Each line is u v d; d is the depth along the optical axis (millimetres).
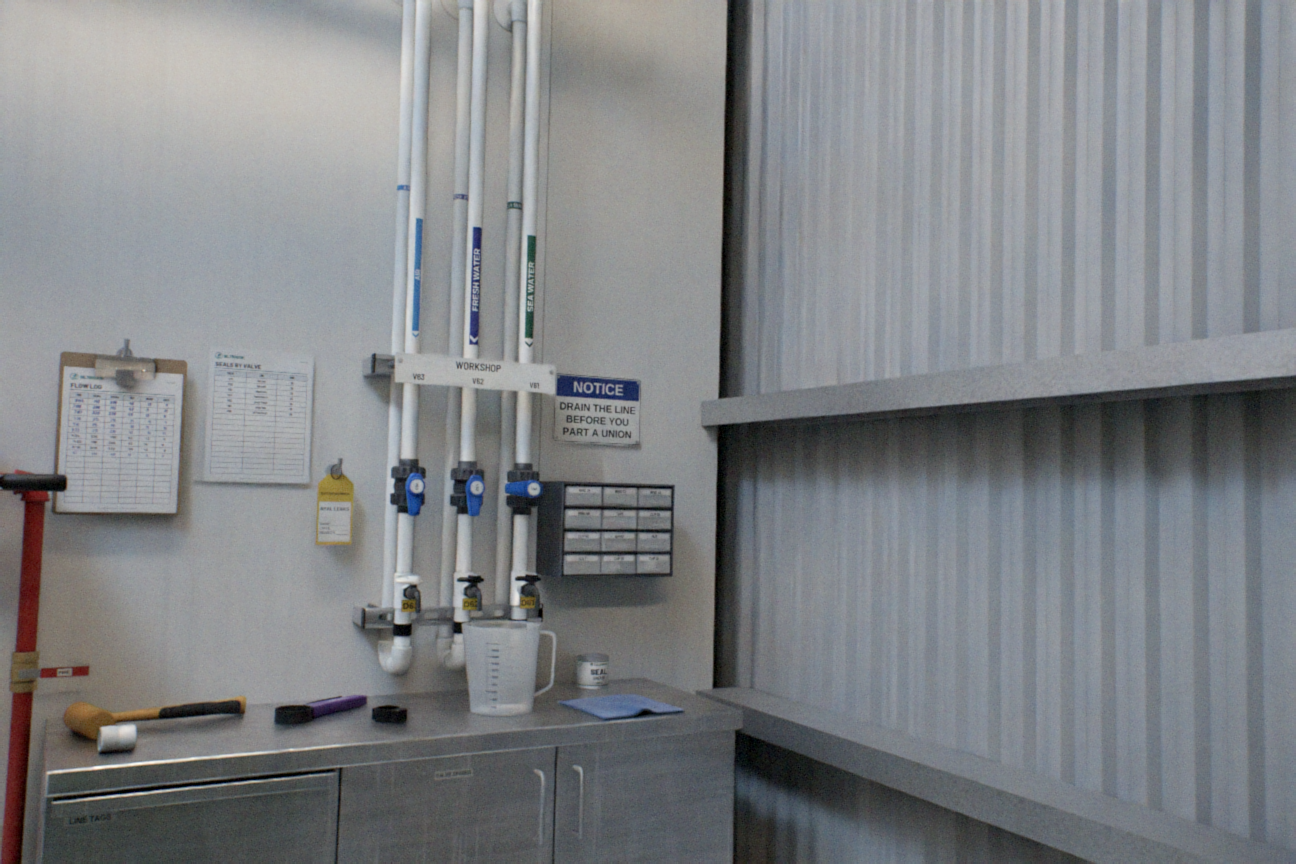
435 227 2561
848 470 2579
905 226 2455
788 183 2851
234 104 2363
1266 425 1729
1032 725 2090
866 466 2520
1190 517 1806
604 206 2770
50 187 2196
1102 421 1968
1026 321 2133
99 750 1883
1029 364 1920
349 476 2446
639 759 2284
